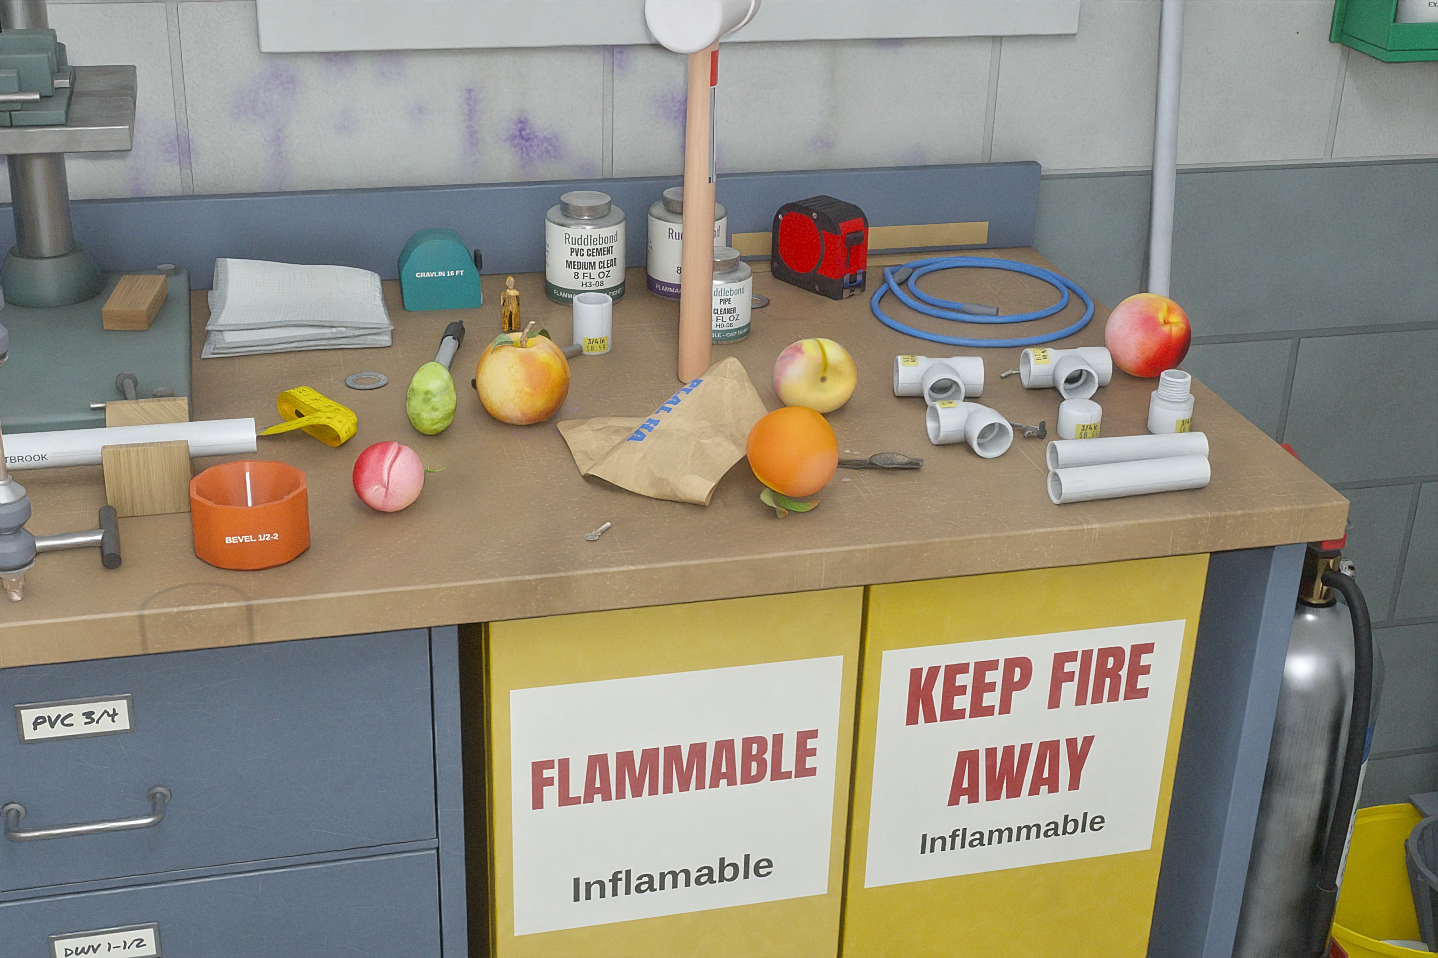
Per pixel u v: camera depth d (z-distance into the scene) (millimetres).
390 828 1441
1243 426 1605
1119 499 1467
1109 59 1990
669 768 1470
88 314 1672
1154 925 1794
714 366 1492
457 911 1489
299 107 1800
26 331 1630
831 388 1571
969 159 1997
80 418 1477
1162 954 1783
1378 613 2403
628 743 1451
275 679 1363
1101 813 1601
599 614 1396
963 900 1603
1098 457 1496
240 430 1415
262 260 1826
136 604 1269
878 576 1396
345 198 1821
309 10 1751
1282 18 2020
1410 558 2378
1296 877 1759
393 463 1380
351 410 1574
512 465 1487
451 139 1850
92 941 1413
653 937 1536
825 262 1850
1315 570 1689
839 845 1544
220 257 1815
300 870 1436
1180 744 1714
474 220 1862
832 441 1409
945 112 1968
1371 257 2175
